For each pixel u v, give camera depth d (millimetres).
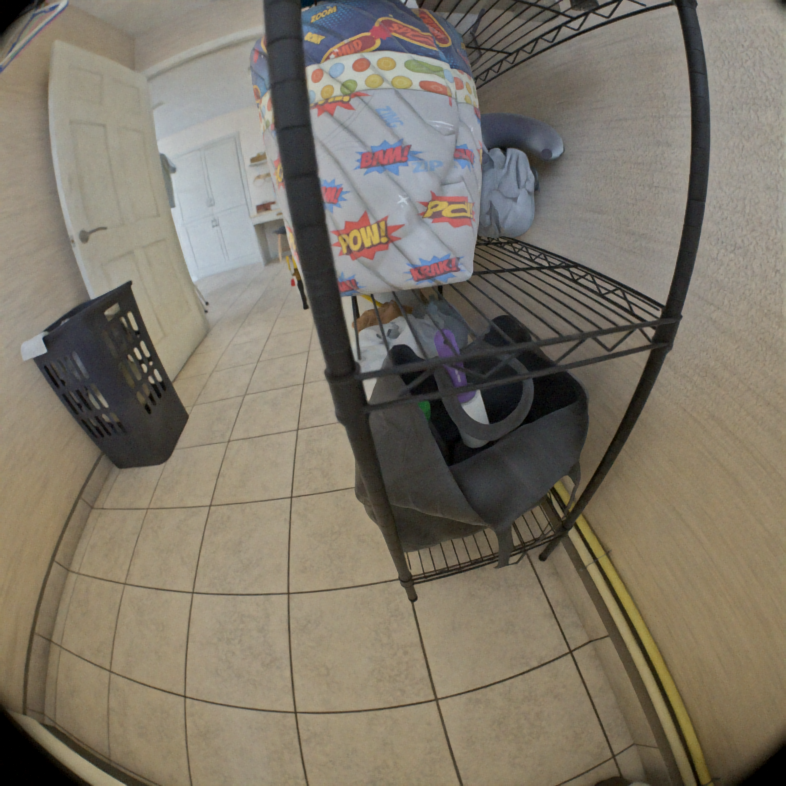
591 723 246
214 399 1259
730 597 171
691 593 242
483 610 521
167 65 817
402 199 239
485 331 489
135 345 830
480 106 584
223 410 1185
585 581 456
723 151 142
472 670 411
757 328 173
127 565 557
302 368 1410
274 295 2484
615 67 208
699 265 233
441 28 190
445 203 259
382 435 404
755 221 141
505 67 421
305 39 161
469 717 323
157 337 1322
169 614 469
